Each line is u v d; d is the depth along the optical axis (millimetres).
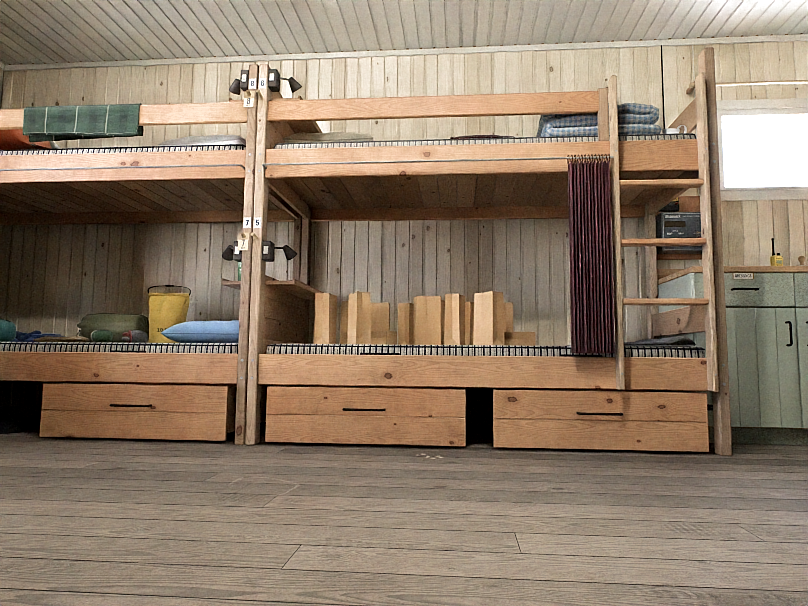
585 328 2404
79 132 2768
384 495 1640
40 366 2686
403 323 3237
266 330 2729
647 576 1044
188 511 1451
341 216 3500
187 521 1363
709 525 1372
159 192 3192
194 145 2765
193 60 3730
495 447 2550
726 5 3142
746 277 2760
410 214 3463
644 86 3464
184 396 2606
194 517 1397
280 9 3230
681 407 2410
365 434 2516
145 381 2633
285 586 982
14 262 3716
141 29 3427
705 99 2471
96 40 3552
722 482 1860
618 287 2425
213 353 2621
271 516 1413
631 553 1167
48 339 2863
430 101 2646
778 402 2693
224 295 3569
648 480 1880
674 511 1496
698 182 2441
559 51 3532
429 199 3280
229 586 980
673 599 944
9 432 2847
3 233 3743
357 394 2537
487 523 1370
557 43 3552
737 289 2724
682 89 3442
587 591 974
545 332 3372
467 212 3433
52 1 3164
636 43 3480
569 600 936
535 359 2487
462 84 3567
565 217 3381
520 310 3398
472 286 3437
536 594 959
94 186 3090
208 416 2587
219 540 1225
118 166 2751
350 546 1194
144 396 2622
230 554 1139
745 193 3342
